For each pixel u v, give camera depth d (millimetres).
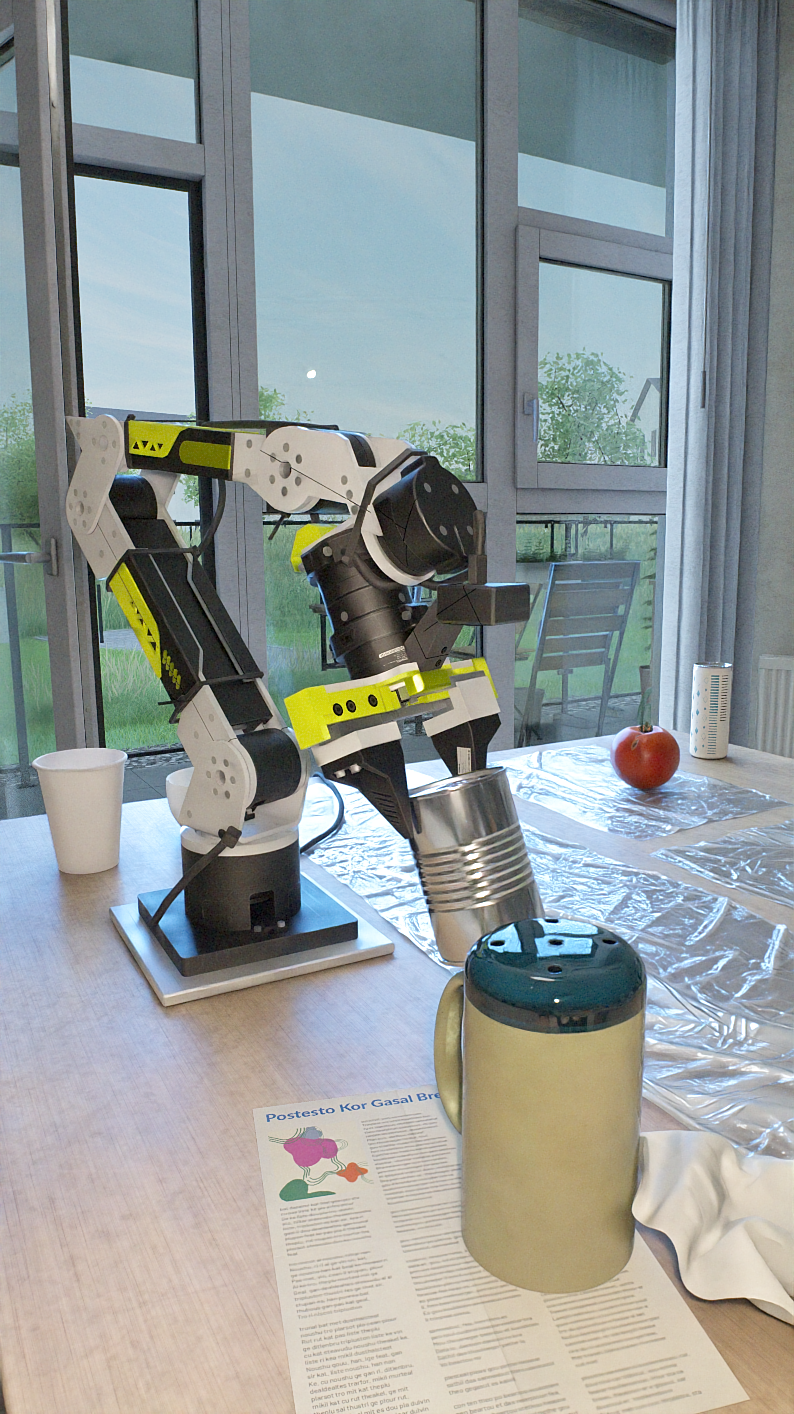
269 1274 411
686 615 3275
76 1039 611
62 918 808
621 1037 383
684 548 3257
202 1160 490
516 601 568
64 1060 586
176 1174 479
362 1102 541
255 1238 433
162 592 742
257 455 640
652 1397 346
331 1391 351
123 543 753
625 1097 390
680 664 3324
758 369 3224
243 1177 476
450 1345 372
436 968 710
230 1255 423
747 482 3308
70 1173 479
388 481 613
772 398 3447
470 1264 416
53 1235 434
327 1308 392
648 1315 385
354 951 720
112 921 802
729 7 2959
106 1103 540
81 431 767
